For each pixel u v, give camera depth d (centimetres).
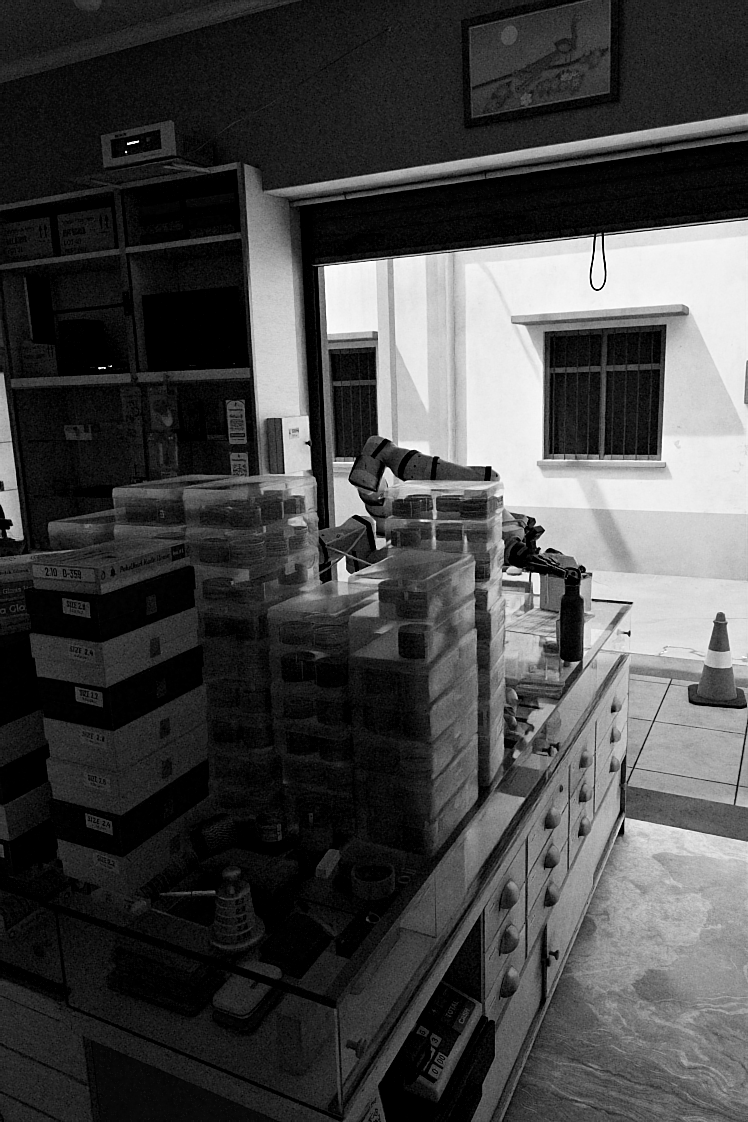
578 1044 229.5
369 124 316.2
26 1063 154.5
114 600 133.6
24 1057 154.5
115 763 136.8
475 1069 165.9
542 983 233.1
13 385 407.8
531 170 314.0
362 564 269.0
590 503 785.6
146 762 142.6
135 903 136.2
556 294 762.1
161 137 322.5
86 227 373.5
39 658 138.6
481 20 287.2
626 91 274.7
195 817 155.5
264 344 350.0
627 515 772.3
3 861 148.7
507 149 295.3
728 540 737.1
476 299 796.3
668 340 727.1
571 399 785.4
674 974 255.2
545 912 223.5
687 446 737.1
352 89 316.5
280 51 326.5
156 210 347.9
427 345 827.6
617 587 729.2
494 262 781.7
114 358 419.3
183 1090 135.7
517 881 196.6
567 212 319.7
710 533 742.8
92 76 368.6
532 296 772.1
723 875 304.7
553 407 786.5
